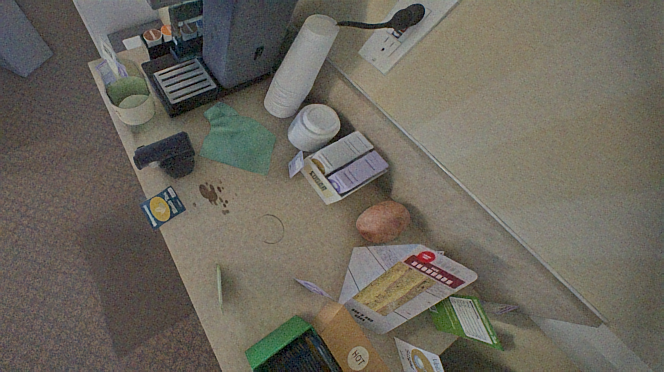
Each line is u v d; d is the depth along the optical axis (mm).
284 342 280
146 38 512
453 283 261
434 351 318
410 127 347
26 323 1058
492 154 276
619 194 210
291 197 409
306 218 393
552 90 218
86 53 1835
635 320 234
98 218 1273
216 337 318
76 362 1002
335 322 299
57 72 1738
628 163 199
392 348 318
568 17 195
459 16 251
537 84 224
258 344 309
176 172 371
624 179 204
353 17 351
